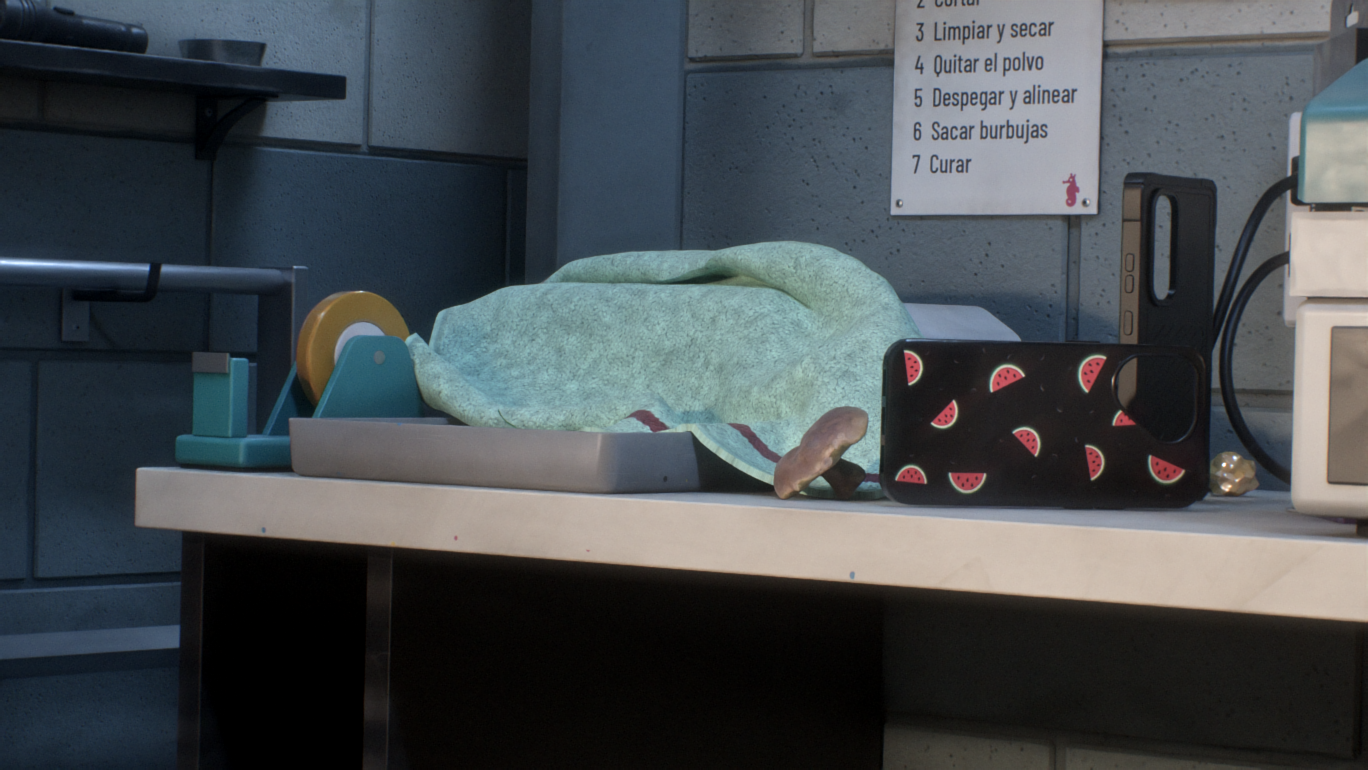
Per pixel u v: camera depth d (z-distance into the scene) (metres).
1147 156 2.054
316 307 1.946
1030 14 2.102
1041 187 2.096
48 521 3.114
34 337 3.097
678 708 2.017
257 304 3.301
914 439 1.662
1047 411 1.678
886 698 2.168
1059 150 2.088
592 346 1.989
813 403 1.801
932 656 2.147
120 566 3.180
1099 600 1.522
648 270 2.030
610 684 1.970
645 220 3.459
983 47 2.123
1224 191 2.022
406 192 3.450
